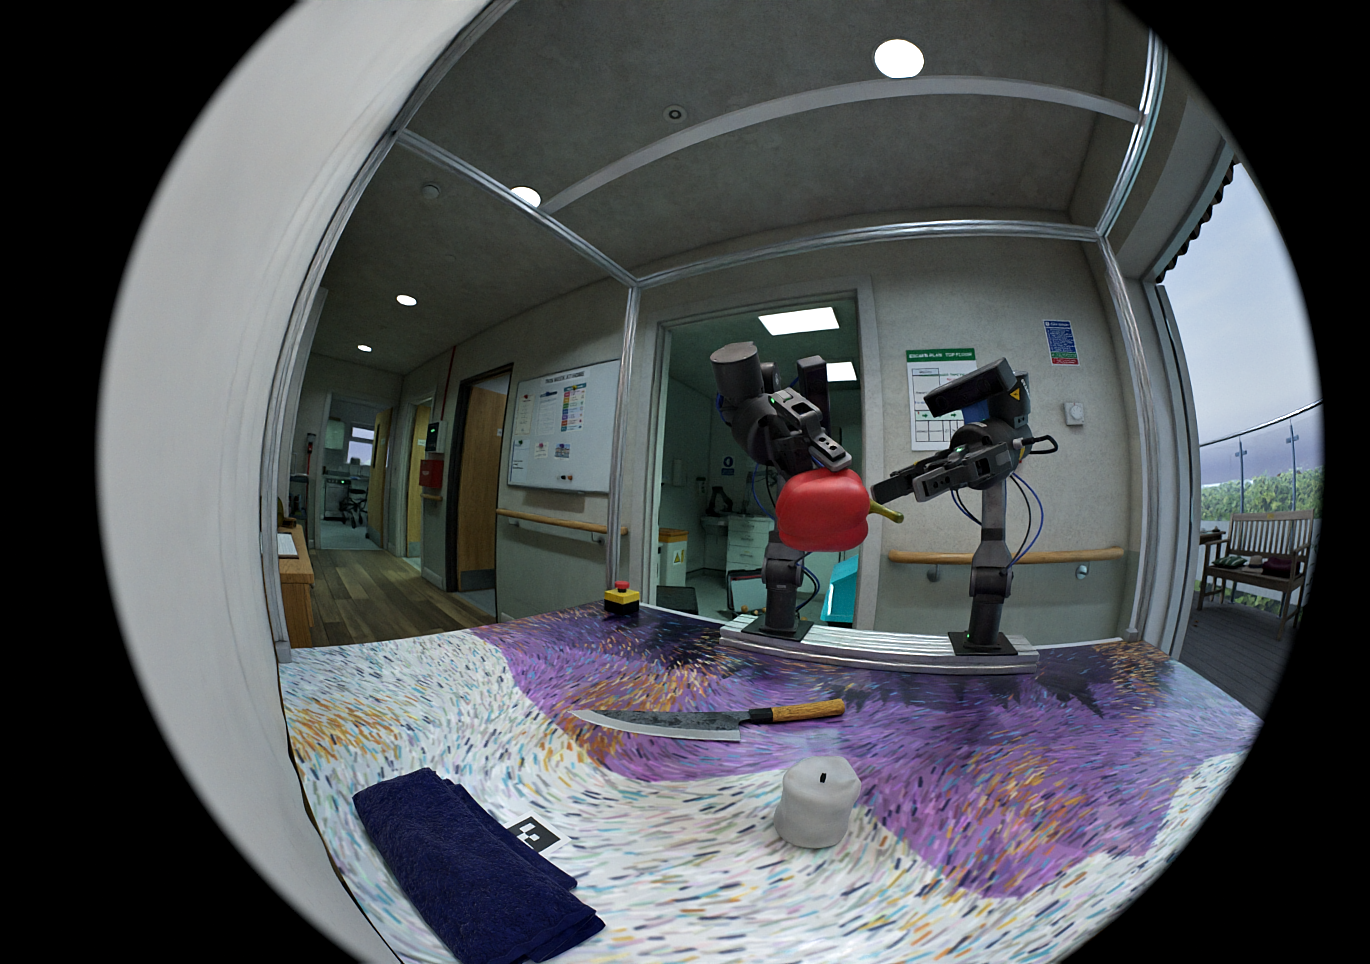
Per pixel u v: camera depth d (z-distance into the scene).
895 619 1.293
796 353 3.480
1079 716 0.269
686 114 1.035
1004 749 0.277
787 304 1.706
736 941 0.103
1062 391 1.059
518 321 2.724
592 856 0.184
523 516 2.225
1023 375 0.317
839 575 2.689
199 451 0.056
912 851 0.171
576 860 0.175
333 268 1.561
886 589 1.329
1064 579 0.980
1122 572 0.835
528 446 2.401
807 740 0.392
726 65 0.805
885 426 1.410
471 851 0.131
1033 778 0.203
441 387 3.358
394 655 0.438
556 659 0.593
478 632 0.638
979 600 0.556
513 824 0.199
